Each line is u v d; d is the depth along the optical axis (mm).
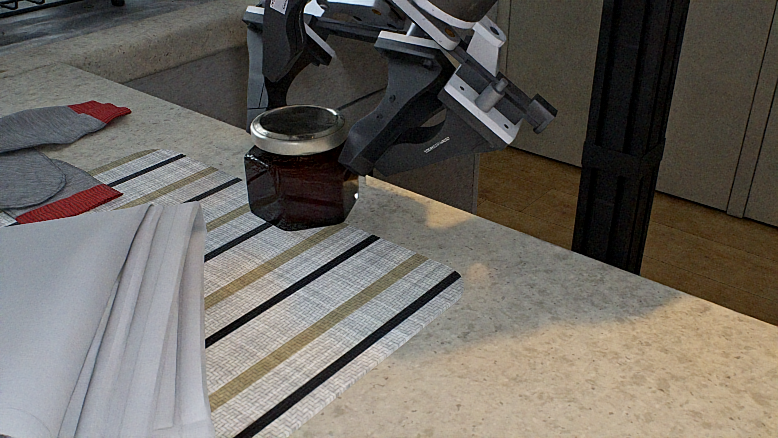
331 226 454
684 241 2168
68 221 406
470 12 364
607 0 729
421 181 1330
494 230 453
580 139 2512
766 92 2088
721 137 2216
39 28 841
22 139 550
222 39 856
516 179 2500
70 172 514
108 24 814
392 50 424
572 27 2374
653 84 735
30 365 240
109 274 324
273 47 415
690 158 2300
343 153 434
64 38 778
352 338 365
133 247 369
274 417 321
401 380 343
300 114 455
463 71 389
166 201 482
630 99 754
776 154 2138
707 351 358
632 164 779
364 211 473
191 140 566
